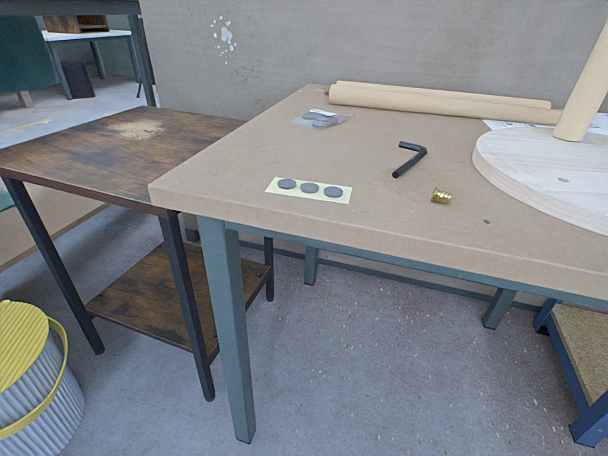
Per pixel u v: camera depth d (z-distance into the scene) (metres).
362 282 1.120
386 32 0.719
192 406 0.755
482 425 0.744
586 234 0.287
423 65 0.731
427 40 0.704
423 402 0.783
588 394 0.712
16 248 0.830
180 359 0.853
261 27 0.788
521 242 0.273
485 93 0.725
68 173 0.507
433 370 0.854
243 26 0.799
